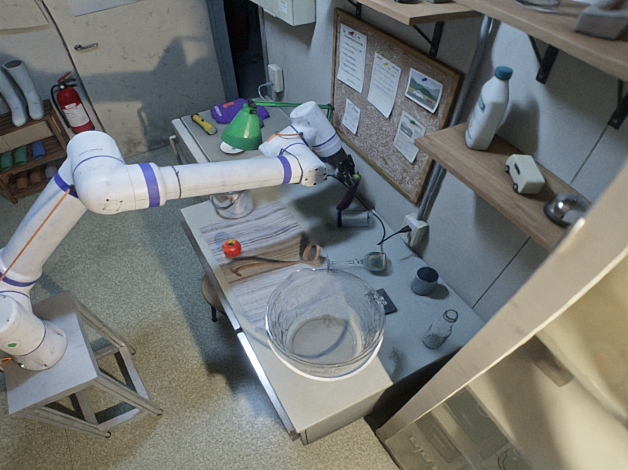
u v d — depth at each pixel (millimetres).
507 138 895
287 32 1625
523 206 756
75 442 1618
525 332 512
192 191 1035
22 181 2636
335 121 1574
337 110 1520
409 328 1271
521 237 991
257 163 1121
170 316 2069
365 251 1482
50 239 1078
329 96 1555
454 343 1236
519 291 491
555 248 403
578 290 404
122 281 2216
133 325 2033
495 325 567
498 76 743
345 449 1638
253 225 1570
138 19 2232
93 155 955
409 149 1219
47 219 979
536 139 826
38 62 2267
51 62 2310
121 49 2328
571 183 794
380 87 1214
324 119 1286
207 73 2759
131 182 933
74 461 1566
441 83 982
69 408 1724
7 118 2336
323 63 1482
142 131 2855
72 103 2453
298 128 1277
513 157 793
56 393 1143
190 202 2638
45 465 1558
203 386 1824
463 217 1159
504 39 772
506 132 890
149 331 2011
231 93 3022
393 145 1281
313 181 1233
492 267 1143
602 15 480
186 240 2416
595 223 353
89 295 2153
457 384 758
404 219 1368
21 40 2134
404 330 1266
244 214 1591
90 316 1528
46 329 1189
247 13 4303
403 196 1396
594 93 654
